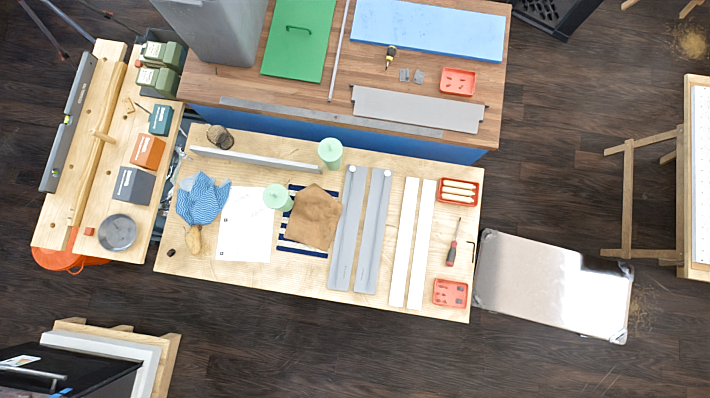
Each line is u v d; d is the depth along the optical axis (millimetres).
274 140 1412
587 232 2144
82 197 1323
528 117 2270
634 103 2294
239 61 1268
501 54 1315
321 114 1284
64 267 1774
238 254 1332
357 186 1366
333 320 2040
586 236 2139
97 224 1327
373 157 1404
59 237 1317
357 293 1312
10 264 2077
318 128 1416
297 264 1328
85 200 1339
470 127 1273
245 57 1243
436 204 1373
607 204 2175
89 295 2051
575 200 2178
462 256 1339
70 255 1770
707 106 1519
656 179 2206
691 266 1418
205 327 2026
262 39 1337
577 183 2197
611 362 2015
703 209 1440
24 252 2090
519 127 2257
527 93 2299
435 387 1982
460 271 1329
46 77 2285
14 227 2115
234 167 1391
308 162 1398
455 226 1359
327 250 1328
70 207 1337
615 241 2136
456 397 1974
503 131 2251
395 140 1409
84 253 1308
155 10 2378
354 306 2054
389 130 1279
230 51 1208
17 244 2098
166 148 1381
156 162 1347
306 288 1313
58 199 1342
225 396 1963
